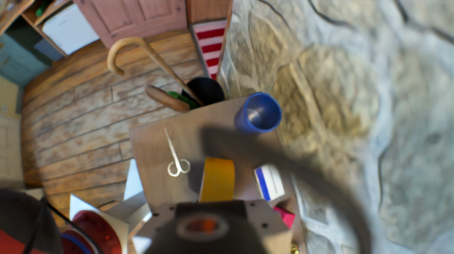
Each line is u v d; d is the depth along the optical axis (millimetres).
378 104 122
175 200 327
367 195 148
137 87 1180
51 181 909
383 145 121
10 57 579
